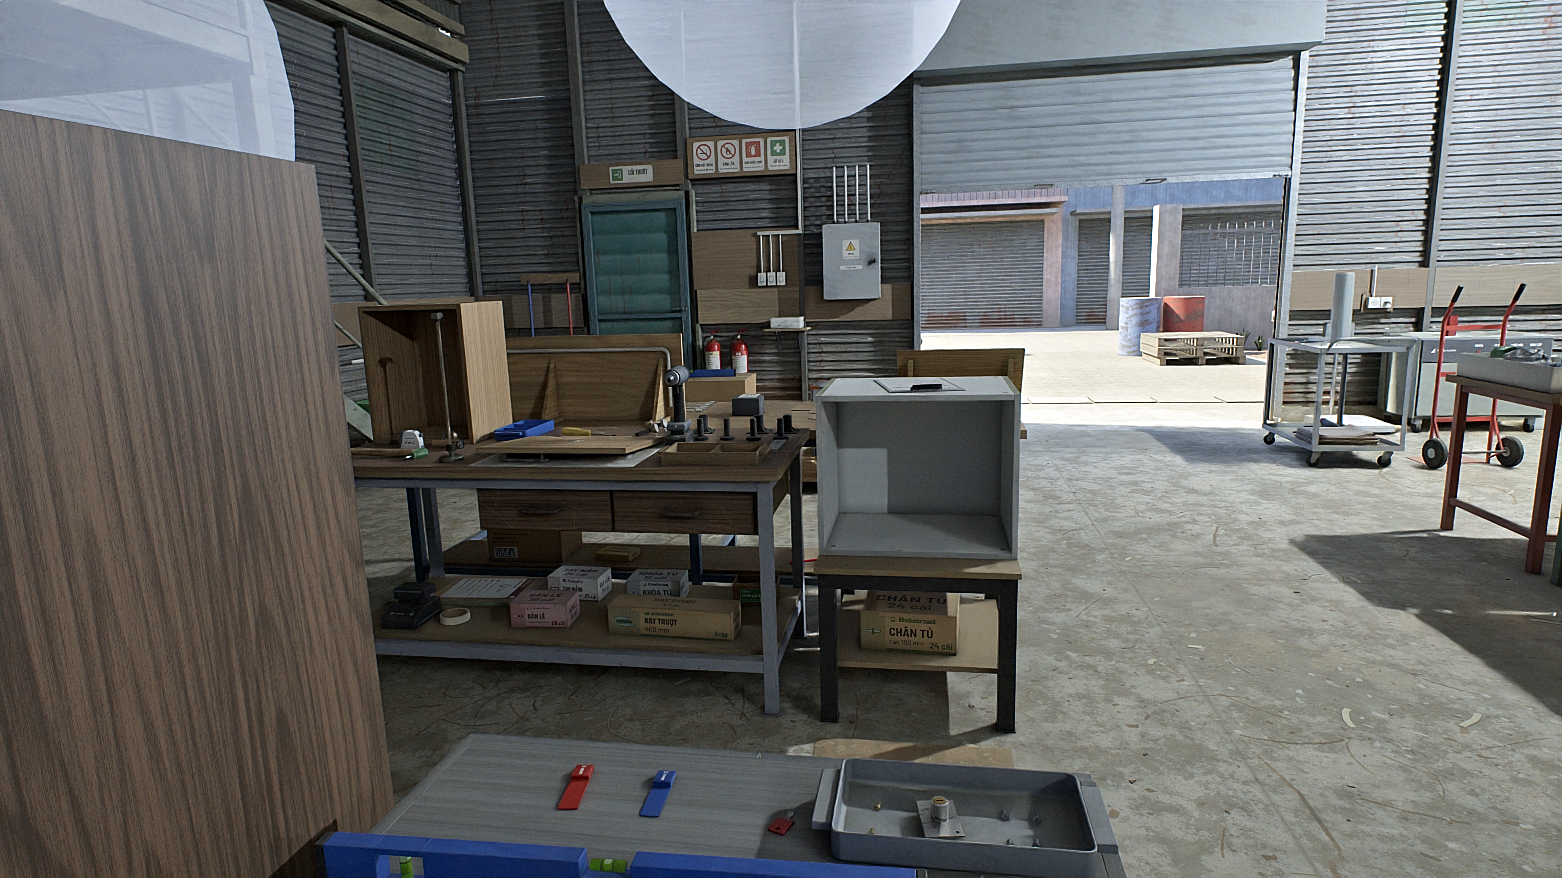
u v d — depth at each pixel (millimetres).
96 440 774
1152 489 5291
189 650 871
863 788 990
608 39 7893
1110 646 3115
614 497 2682
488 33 8096
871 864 869
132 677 809
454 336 3322
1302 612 3363
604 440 2867
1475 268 6965
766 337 8179
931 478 3008
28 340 715
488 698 2872
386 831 947
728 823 942
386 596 3862
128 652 805
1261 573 3799
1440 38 6800
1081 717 2629
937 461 2993
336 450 1087
